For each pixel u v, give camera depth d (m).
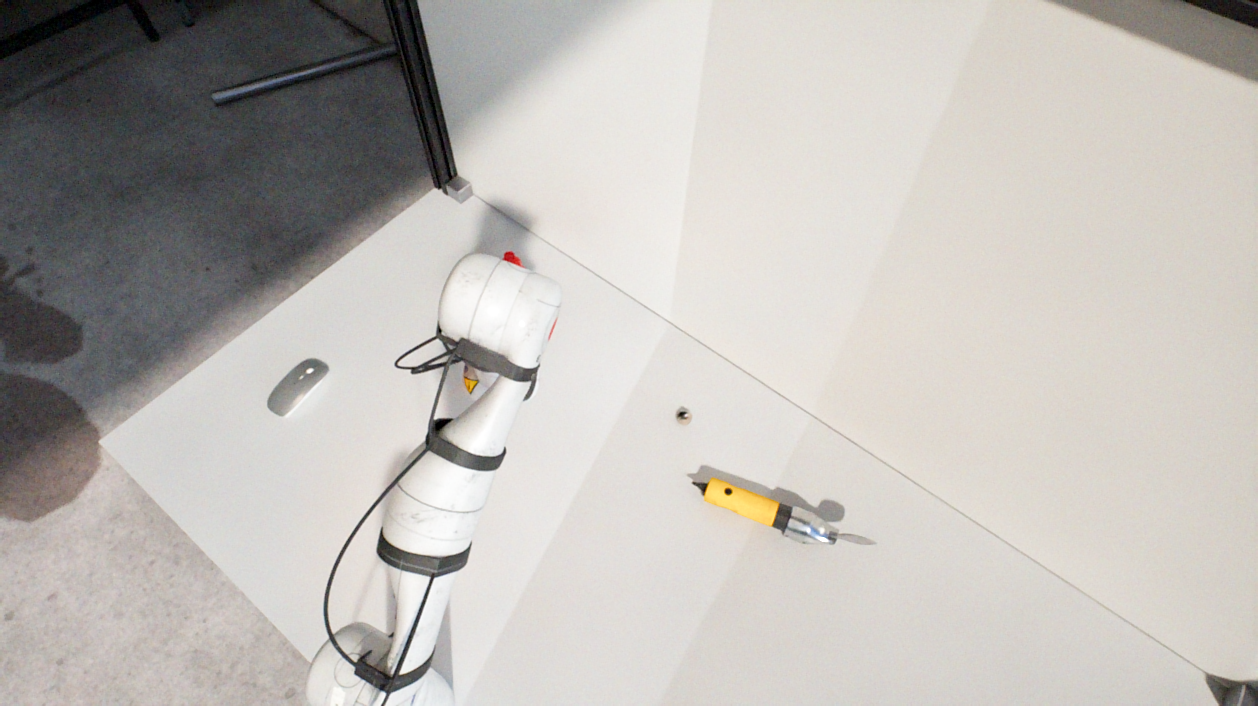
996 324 0.873
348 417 1.239
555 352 1.323
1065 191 0.708
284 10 3.087
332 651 0.733
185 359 2.144
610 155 1.136
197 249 2.370
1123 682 1.048
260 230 2.422
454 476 0.687
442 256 1.436
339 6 3.114
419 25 1.217
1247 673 1.004
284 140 2.658
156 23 3.010
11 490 1.912
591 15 0.957
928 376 1.011
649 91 0.984
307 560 1.106
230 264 2.341
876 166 0.830
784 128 0.878
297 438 1.215
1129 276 0.725
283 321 1.341
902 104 0.756
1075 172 0.689
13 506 1.889
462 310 0.665
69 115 2.694
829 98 0.809
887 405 1.114
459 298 0.663
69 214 2.434
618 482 1.190
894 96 0.756
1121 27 0.586
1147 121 0.620
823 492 1.192
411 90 1.317
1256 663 0.979
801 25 0.770
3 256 2.329
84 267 2.316
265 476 1.177
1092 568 1.064
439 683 0.927
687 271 1.216
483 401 0.696
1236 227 0.632
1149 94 0.606
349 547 1.119
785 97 0.846
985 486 1.095
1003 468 1.041
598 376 1.298
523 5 1.029
